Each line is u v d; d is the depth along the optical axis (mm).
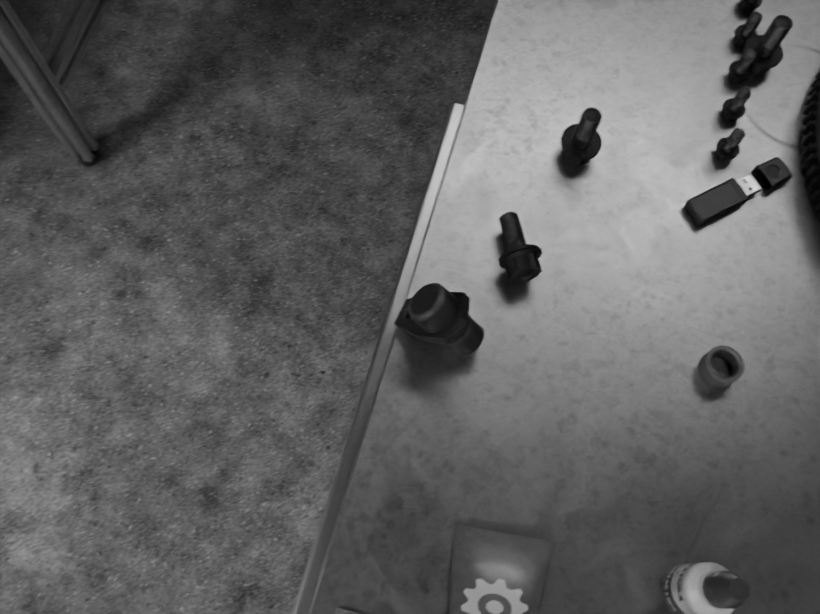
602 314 435
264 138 1467
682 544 392
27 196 1408
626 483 402
